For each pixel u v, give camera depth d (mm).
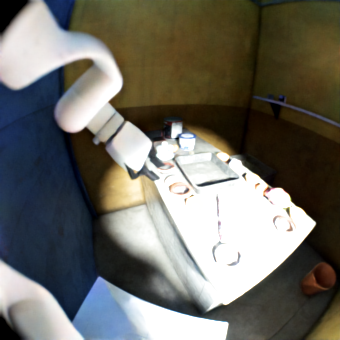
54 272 361
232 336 631
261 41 1252
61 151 814
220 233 474
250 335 625
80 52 93
